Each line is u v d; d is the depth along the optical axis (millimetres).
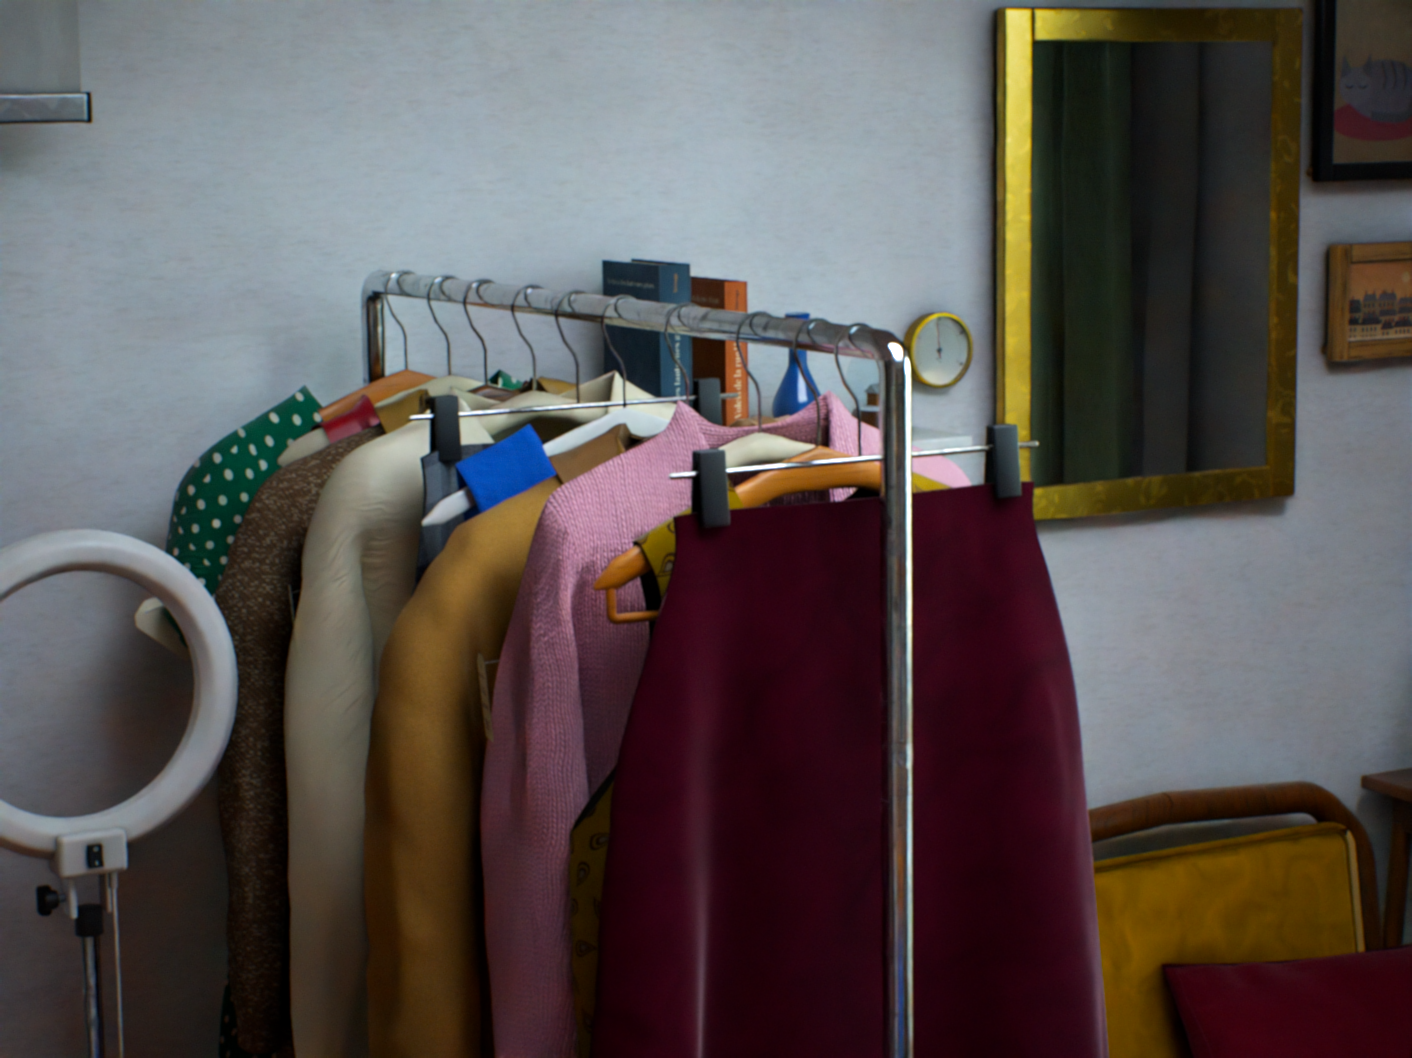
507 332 3276
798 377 3335
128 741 3116
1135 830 3700
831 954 2362
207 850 3175
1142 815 3698
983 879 2419
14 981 3086
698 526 2247
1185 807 3731
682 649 2248
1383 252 3845
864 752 2351
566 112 3279
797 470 2352
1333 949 3820
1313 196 3821
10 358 3004
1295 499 3868
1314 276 3838
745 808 2313
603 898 2248
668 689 2245
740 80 3383
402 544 2717
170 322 3083
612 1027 2255
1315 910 3805
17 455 3019
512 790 2383
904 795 2296
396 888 2435
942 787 2401
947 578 2369
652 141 3336
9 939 3078
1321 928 3809
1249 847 3783
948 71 3521
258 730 2765
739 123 3389
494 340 3269
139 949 3150
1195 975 3660
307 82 3125
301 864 2725
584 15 3275
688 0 3337
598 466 2384
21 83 2891
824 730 2328
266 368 3141
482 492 2574
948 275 3556
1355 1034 3617
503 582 2444
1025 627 2405
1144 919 3679
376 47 3158
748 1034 2347
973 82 3540
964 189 3553
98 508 3069
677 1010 2269
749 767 2308
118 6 3015
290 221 3134
